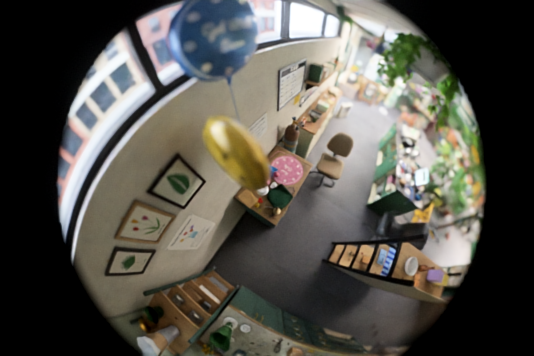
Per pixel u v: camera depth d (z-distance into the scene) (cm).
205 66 34.5
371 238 198.3
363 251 125.4
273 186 157.3
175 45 22.3
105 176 28.5
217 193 118.3
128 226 45.4
